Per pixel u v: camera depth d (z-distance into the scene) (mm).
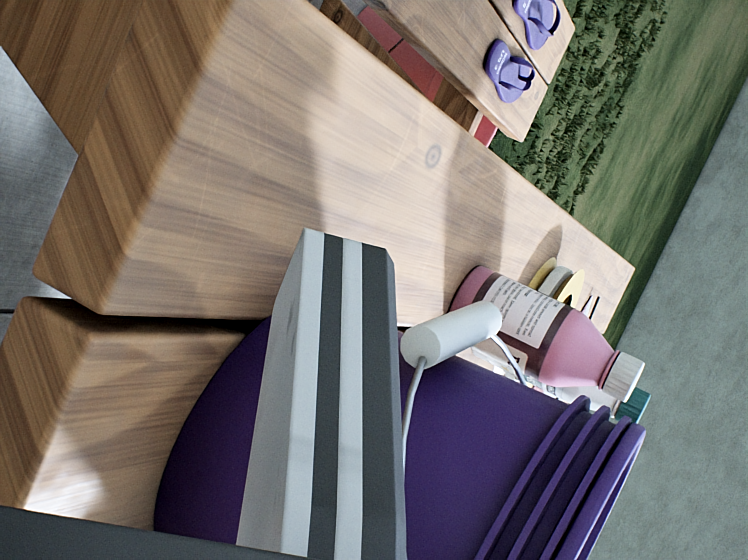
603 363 688
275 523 103
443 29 1235
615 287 1579
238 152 359
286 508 100
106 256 328
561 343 684
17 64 529
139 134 325
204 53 318
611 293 1566
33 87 524
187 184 339
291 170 403
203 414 415
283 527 98
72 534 79
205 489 410
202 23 319
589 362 686
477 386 421
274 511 105
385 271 136
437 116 525
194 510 414
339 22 1760
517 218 785
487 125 2068
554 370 690
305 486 103
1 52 1167
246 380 418
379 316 128
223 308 403
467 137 585
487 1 1329
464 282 717
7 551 76
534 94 1730
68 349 331
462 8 1261
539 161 3733
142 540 80
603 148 4690
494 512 368
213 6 317
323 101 401
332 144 426
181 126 322
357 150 452
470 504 371
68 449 346
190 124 324
